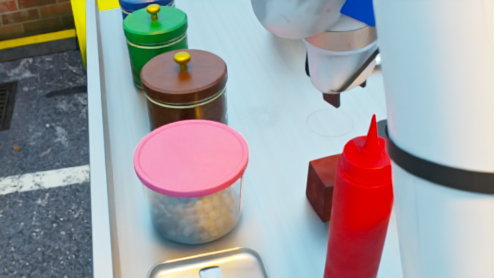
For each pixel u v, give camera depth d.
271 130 0.747
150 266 0.578
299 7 0.372
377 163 0.406
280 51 0.928
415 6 0.173
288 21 0.392
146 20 0.855
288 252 0.560
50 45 3.065
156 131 0.642
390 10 0.189
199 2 1.157
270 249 0.568
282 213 0.611
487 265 0.170
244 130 0.757
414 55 0.180
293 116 0.765
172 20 0.841
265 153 0.707
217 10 1.109
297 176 0.659
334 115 0.750
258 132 0.748
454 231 0.179
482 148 0.162
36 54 3.042
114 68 0.968
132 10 0.941
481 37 0.154
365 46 0.434
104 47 1.044
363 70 0.458
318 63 0.464
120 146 0.773
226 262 0.561
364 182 0.410
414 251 0.205
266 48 0.945
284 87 0.832
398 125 0.201
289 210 0.612
